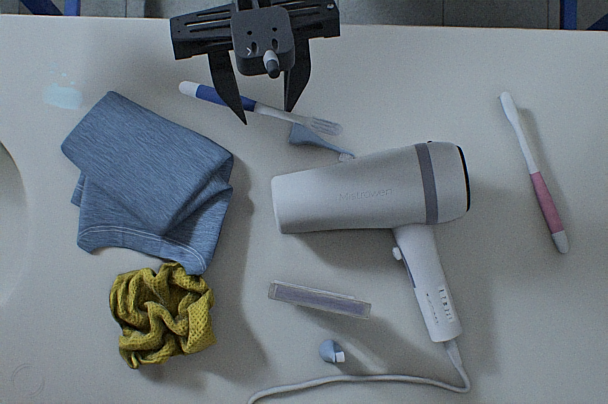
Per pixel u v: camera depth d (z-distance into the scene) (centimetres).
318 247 89.7
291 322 89.0
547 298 89.7
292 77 75.0
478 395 88.8
